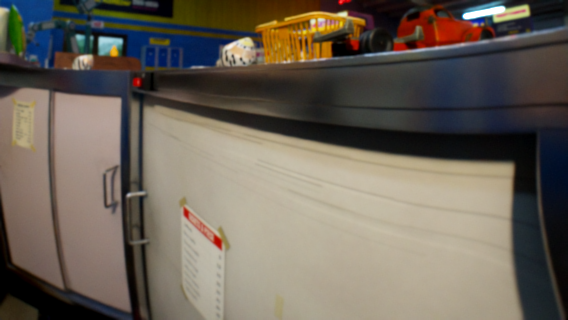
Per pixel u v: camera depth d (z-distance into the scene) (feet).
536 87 0.343
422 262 0.500
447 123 0.482
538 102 0.335
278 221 0.945
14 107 2.808
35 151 2.646
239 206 1.146
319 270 0.751
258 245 1.009
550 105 0.320
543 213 0.310
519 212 0.369
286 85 0.883
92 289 2.277
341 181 0.764
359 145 0.737
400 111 0.575
